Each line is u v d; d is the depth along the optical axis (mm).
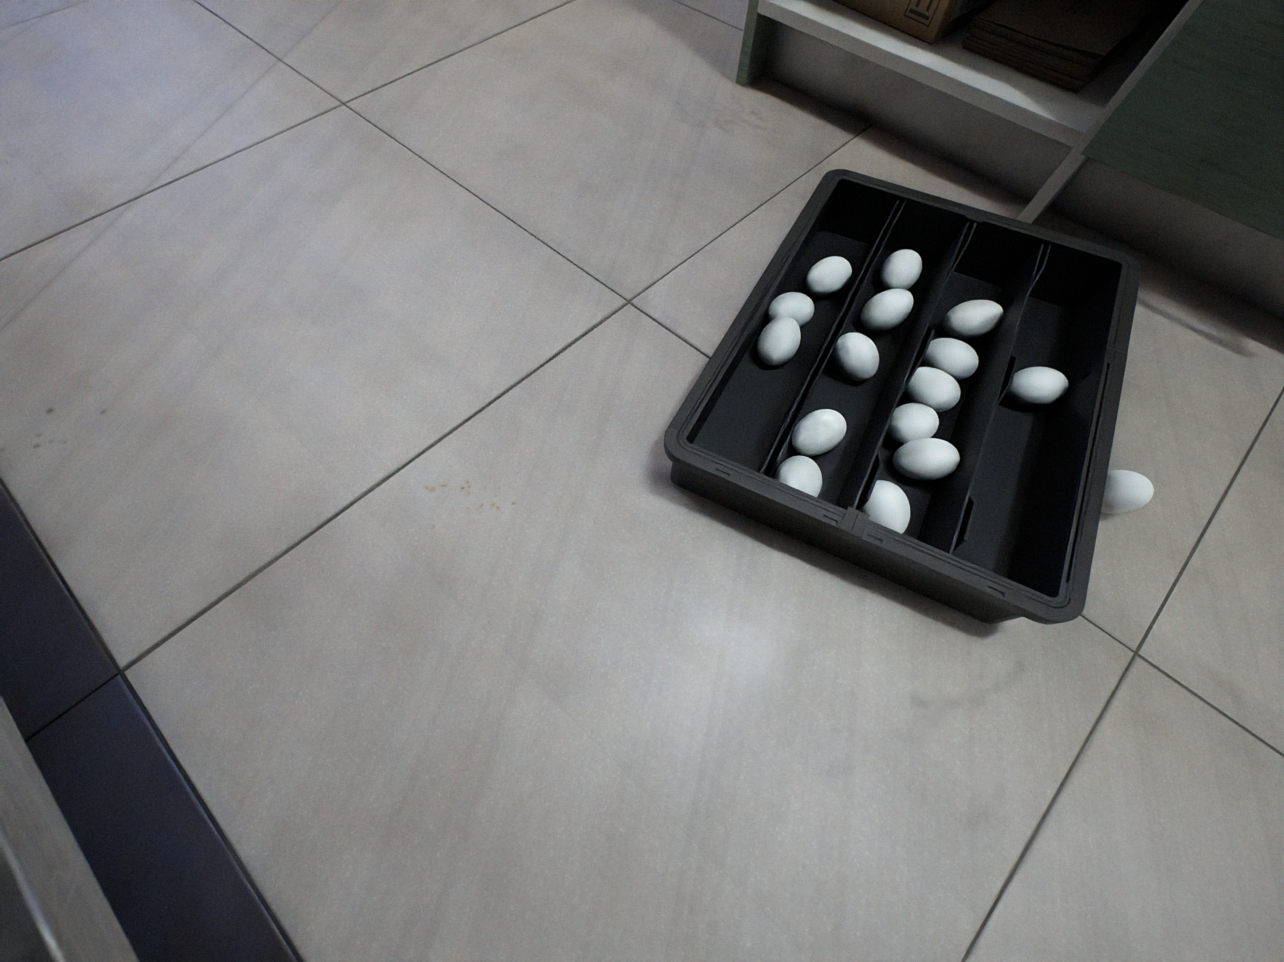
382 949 364
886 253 660
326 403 564
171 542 494
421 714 431
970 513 428
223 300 630
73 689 436
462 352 596
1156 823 400
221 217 695
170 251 666
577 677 444
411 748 420
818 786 409
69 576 479
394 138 775
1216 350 605
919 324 553
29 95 814
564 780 410
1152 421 561
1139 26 650
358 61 863
